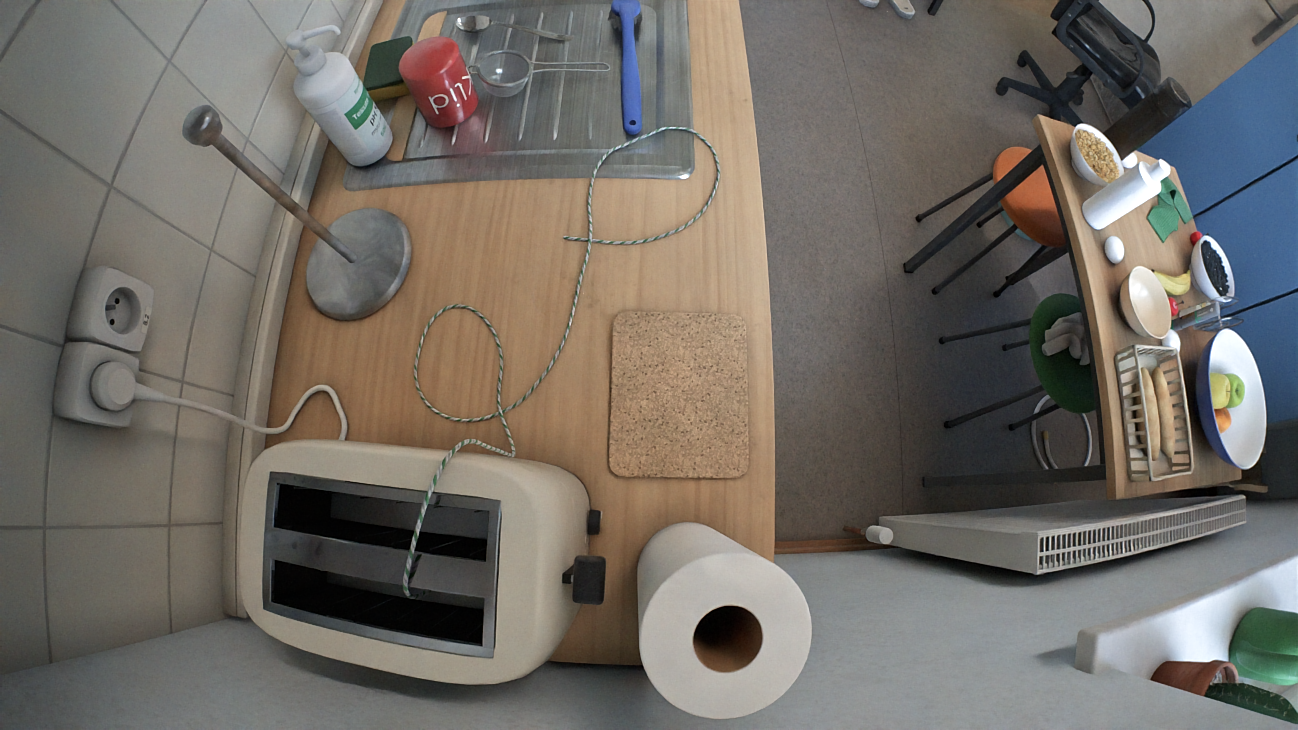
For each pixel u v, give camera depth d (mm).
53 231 230
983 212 1088
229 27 376
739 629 304
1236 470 629
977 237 1532
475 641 293
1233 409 622
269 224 524
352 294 520
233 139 433
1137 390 642
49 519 232
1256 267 861
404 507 372
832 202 1547
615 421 502
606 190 556
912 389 1428
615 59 602
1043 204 1054
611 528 486
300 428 503
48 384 239
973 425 1405
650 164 560
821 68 1668
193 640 355
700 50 601
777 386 1429
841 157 1584
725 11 619
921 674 400
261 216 508
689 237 544
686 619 259
